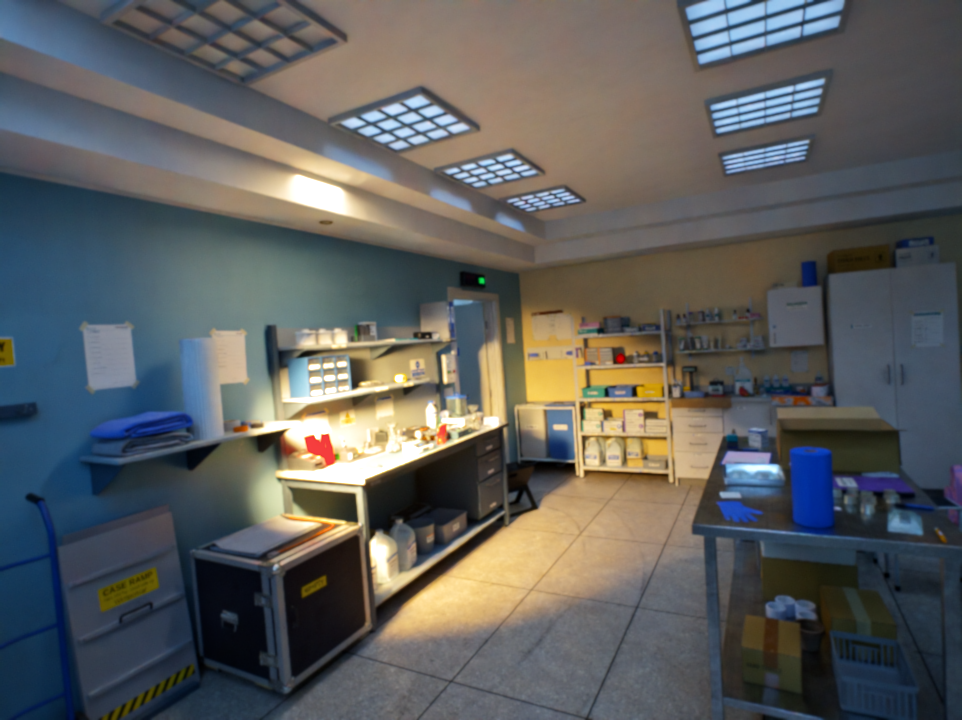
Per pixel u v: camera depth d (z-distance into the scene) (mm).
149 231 2683
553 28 2166
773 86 2787
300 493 3471
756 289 5535
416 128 3060
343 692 2510
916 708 1756
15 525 2142
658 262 5976
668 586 3335
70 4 1802
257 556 2537
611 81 2660
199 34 2024
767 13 2138
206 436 2641
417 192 3669
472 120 3020
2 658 2079
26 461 2186
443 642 2883
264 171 2818
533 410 6323
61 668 2253
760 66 2598
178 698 2514
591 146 3570
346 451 3392
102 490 2436
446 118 2953
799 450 1866
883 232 5003
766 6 2051
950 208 4448
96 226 2465
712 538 1924
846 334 4730
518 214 5177
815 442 2469
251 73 2335
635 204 5289
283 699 2485
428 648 2835
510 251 5553
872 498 1968
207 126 2393
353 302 4011
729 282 5650
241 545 2670
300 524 2941
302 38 2102
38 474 2221
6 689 2084
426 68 2414
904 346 4538
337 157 2969
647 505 4920
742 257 5578
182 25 1960
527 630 2945
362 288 4109
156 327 2694
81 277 2401
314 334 3326
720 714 1944
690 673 2472
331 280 3816
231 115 2373
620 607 3122
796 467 1833
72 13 1819
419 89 2580
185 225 2856
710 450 5281
